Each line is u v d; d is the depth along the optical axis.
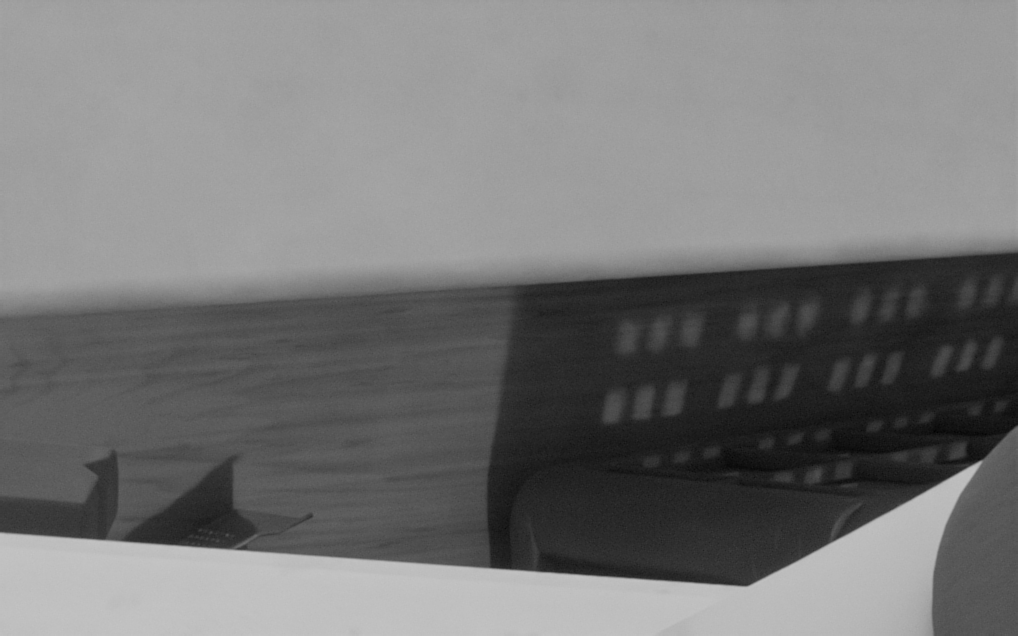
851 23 0.552
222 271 0.473
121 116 0.461
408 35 0.493
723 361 0.842
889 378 0.881
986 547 0.050
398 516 0.777
